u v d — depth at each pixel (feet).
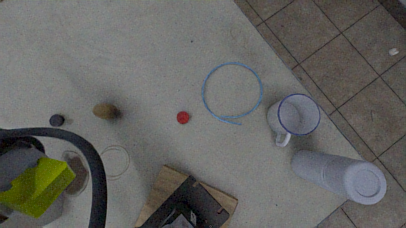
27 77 1.517
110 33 1.572
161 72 1.526
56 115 1.441
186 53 1.549
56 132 0.389
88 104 1.488
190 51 1.552
